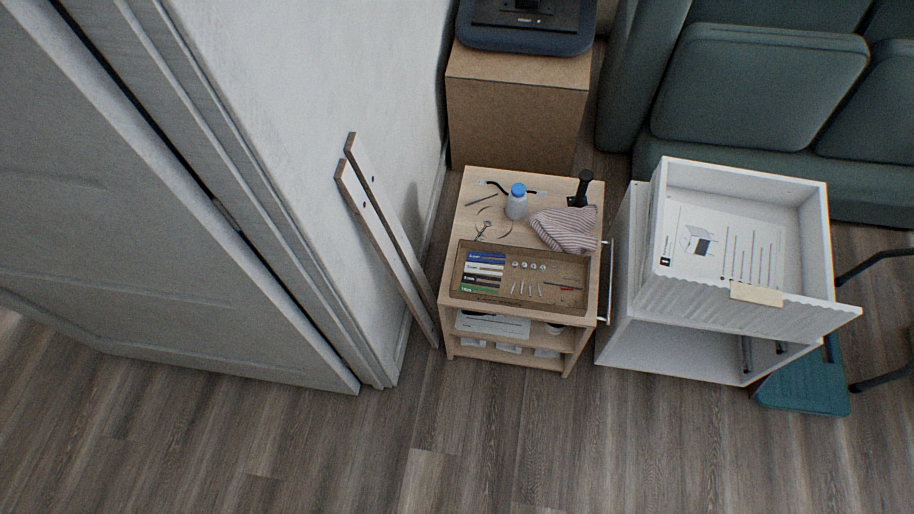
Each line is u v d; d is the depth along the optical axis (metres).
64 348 1.838
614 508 1.554
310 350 1.297
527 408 1.693
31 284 1.196
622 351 1.599
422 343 1.804
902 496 1.544
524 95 1.707
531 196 1.466
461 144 1.979
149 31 0.502
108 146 0.613
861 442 1.615
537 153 1.951
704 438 1.635
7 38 0.478
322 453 1.651
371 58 1.078
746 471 1.588
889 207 1.828
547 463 1.616
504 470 1.611
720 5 1.637
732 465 1.597
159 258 0.949
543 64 1.697
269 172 0.699
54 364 1.813
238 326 1.266
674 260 1.275
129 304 1.205
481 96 1.743
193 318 1.271
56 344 1.846
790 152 1.872
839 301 1.825
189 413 1.721
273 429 1.689
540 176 1.496
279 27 0.694
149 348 1.616
